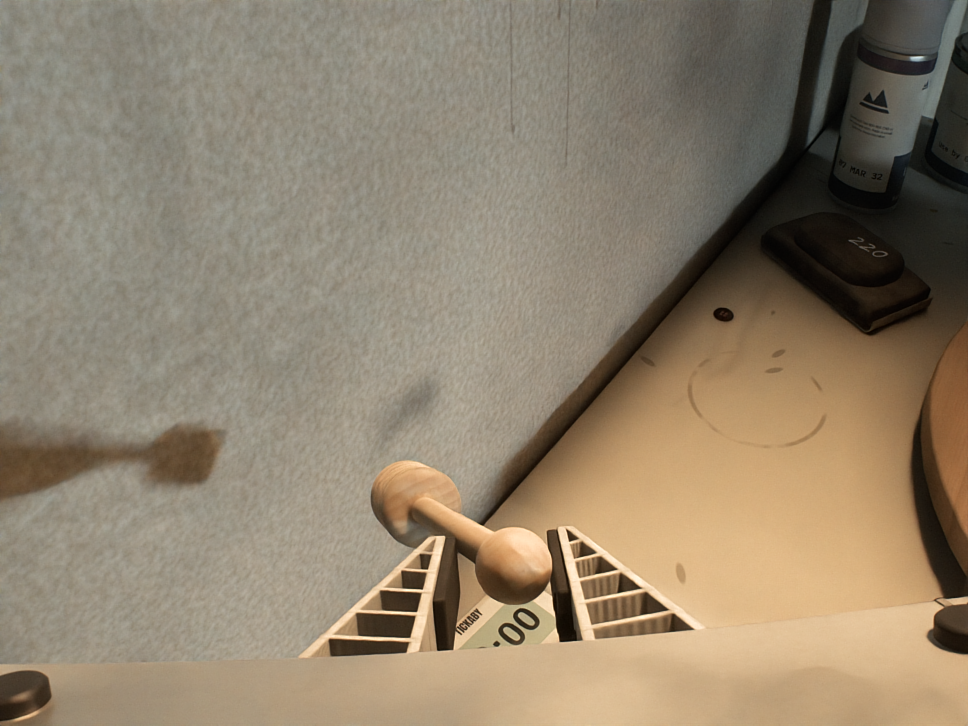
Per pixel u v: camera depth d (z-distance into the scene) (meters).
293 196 0.268
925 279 0.646
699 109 0.535
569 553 0.143
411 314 0.349
